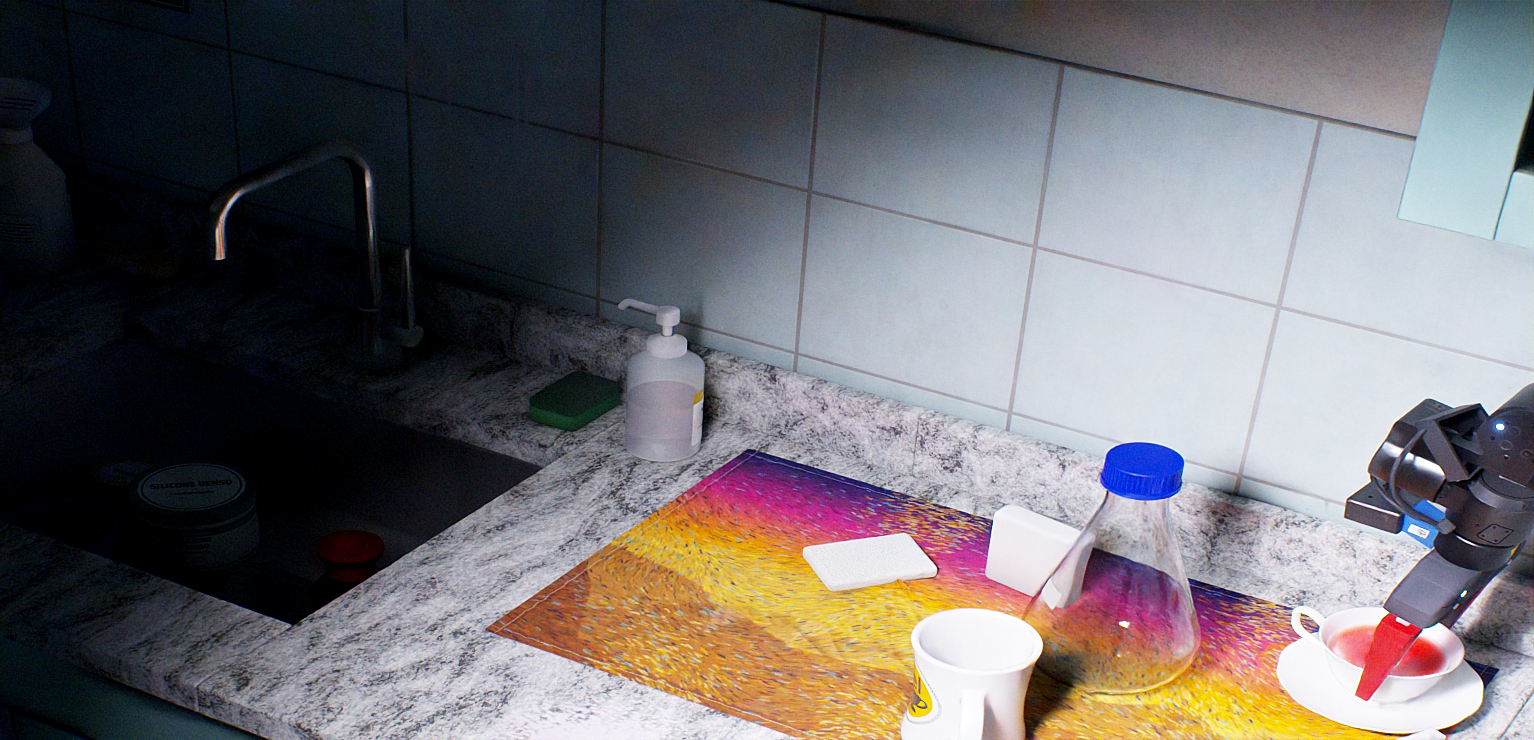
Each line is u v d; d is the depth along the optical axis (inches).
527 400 91.92
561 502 85.62
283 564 93.95
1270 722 75.66
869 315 86.00
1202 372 80.53
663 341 85.94
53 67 99.51
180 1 93.77
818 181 83.87
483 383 92.96
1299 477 80.94
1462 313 74.71
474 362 94.40
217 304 97.90
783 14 80.80
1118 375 82.24
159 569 93.32
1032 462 84.94
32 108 95.21
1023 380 84.29
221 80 95.21
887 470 88.35
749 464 88.32
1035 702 76.15
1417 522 71.83
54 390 95.56
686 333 90.66
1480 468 69.34
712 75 83.58
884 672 77.29
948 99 79.50
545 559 82.38
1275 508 81.63
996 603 80.97
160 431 99.88
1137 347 81.24
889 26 79.09
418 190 93.30
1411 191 59.70
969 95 79.03
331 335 95.92
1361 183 73.97
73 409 96.93
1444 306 74.88
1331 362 77.93
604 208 89.25
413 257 95.41
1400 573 80.01
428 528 95.06
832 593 81.13
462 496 93.06
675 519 84.85
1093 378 82.81
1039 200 79.94
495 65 88.02
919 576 81.78
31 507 92.53
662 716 74.89
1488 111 57.59
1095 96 76.79
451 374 93.49
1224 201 76.62
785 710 75.34
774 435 90.12
